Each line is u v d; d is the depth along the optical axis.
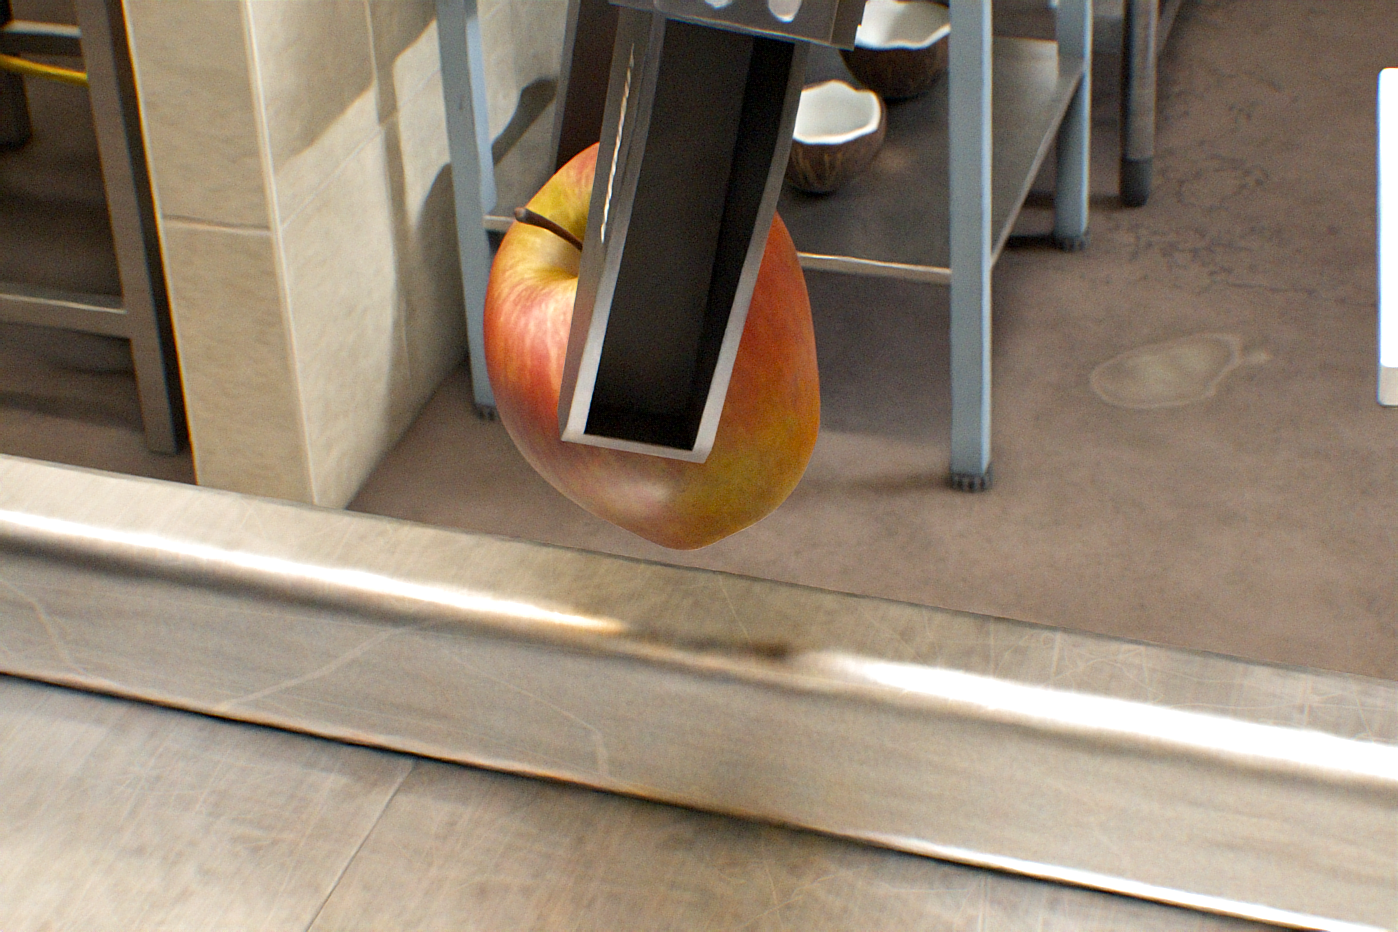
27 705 0.528
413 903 0.468
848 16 0.351
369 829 0.487
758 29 0.339
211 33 1.972
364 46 2.150
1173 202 2.599
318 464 2.147
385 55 2.191
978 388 2.124
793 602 0.475
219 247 2.061
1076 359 2.344
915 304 2.453
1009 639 0.461
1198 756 0.436
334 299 2.144
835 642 0.463
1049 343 2.372
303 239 2.079
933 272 2.092
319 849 0.483
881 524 2.134
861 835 0.470
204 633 0.507
